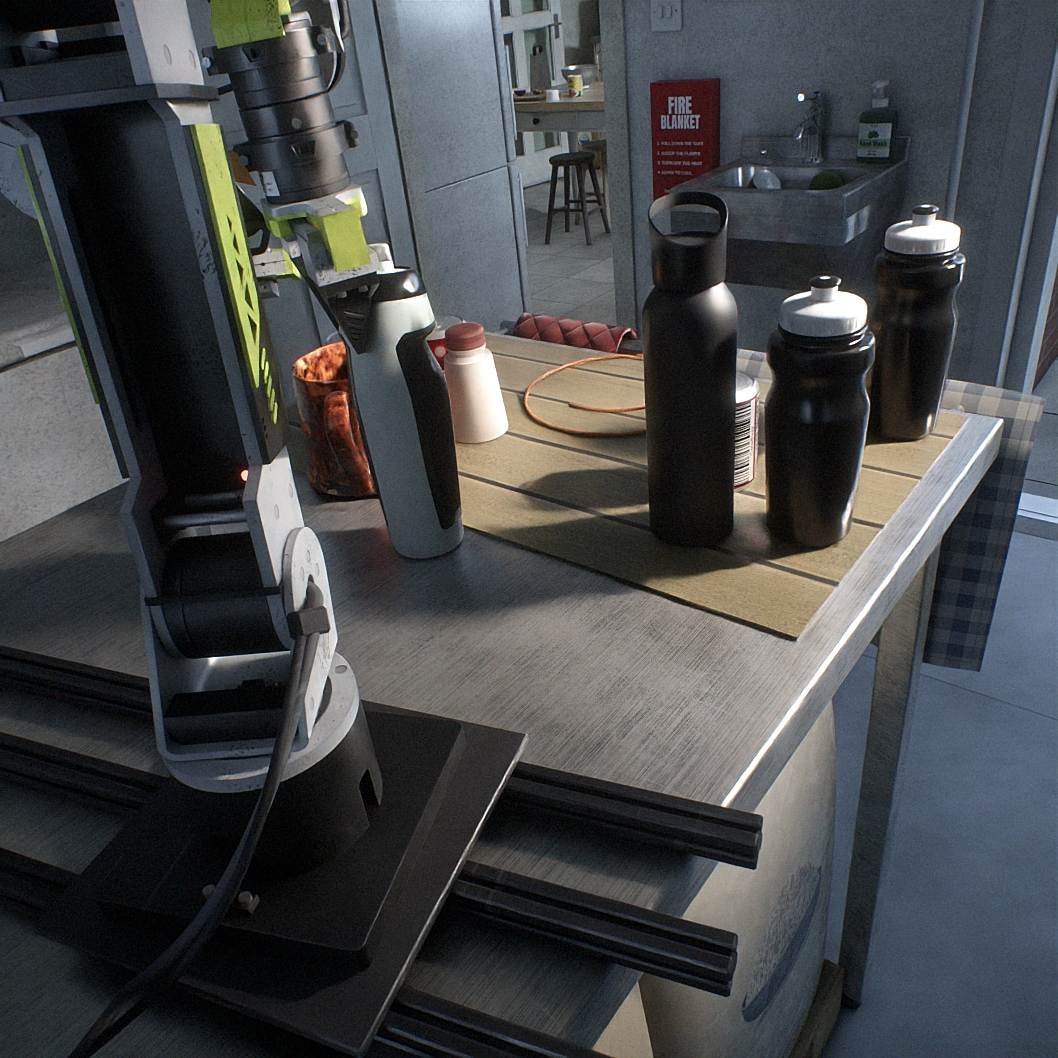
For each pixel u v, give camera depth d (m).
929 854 1.482
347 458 0.767
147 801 0.494
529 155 6.518
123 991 0.381
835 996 1.197
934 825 1.528
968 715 1.733
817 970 1.098
